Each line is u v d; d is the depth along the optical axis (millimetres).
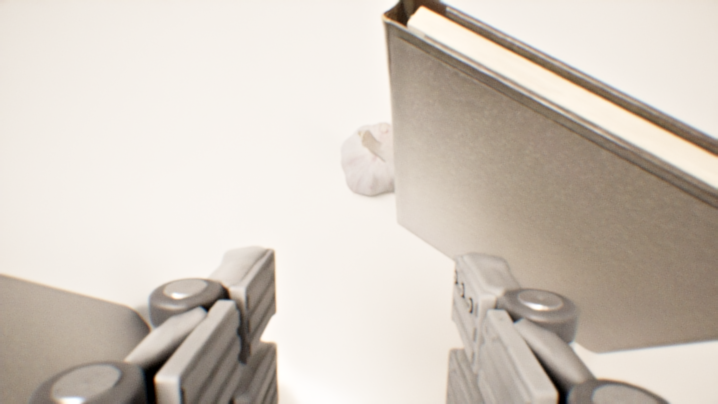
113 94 457
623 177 154
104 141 440
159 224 407
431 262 376
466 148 206
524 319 92
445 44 166
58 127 450
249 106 439
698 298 187
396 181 301
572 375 76
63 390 66
